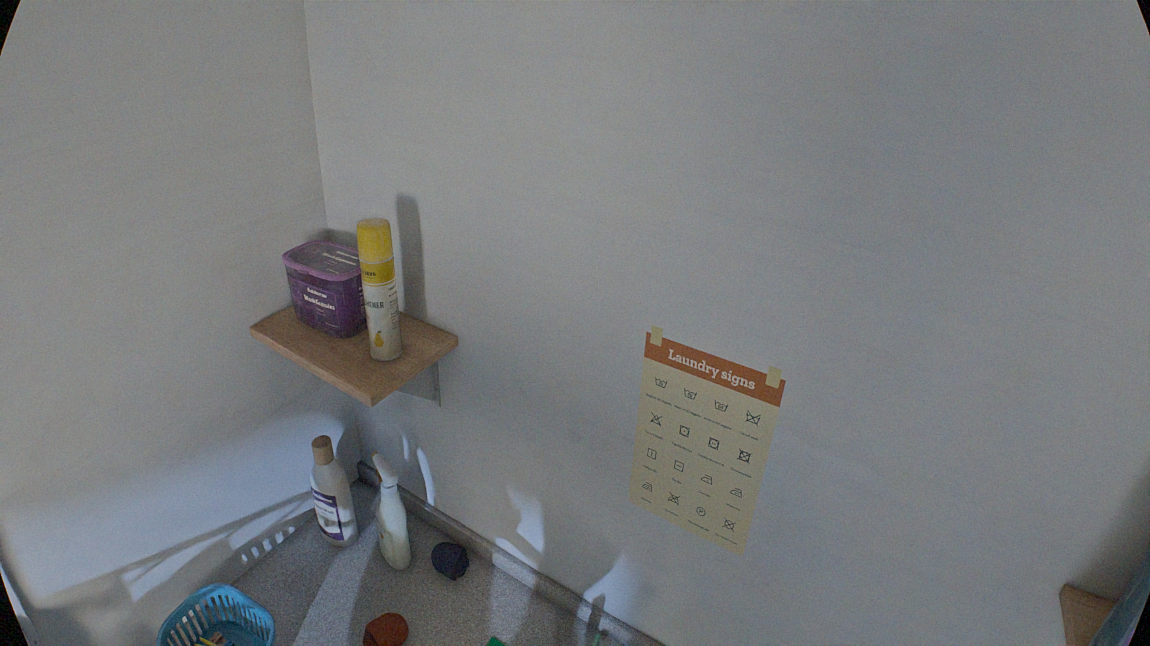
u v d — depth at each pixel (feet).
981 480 2.066
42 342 2.278
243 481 3.542
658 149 2.336
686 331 2.556
